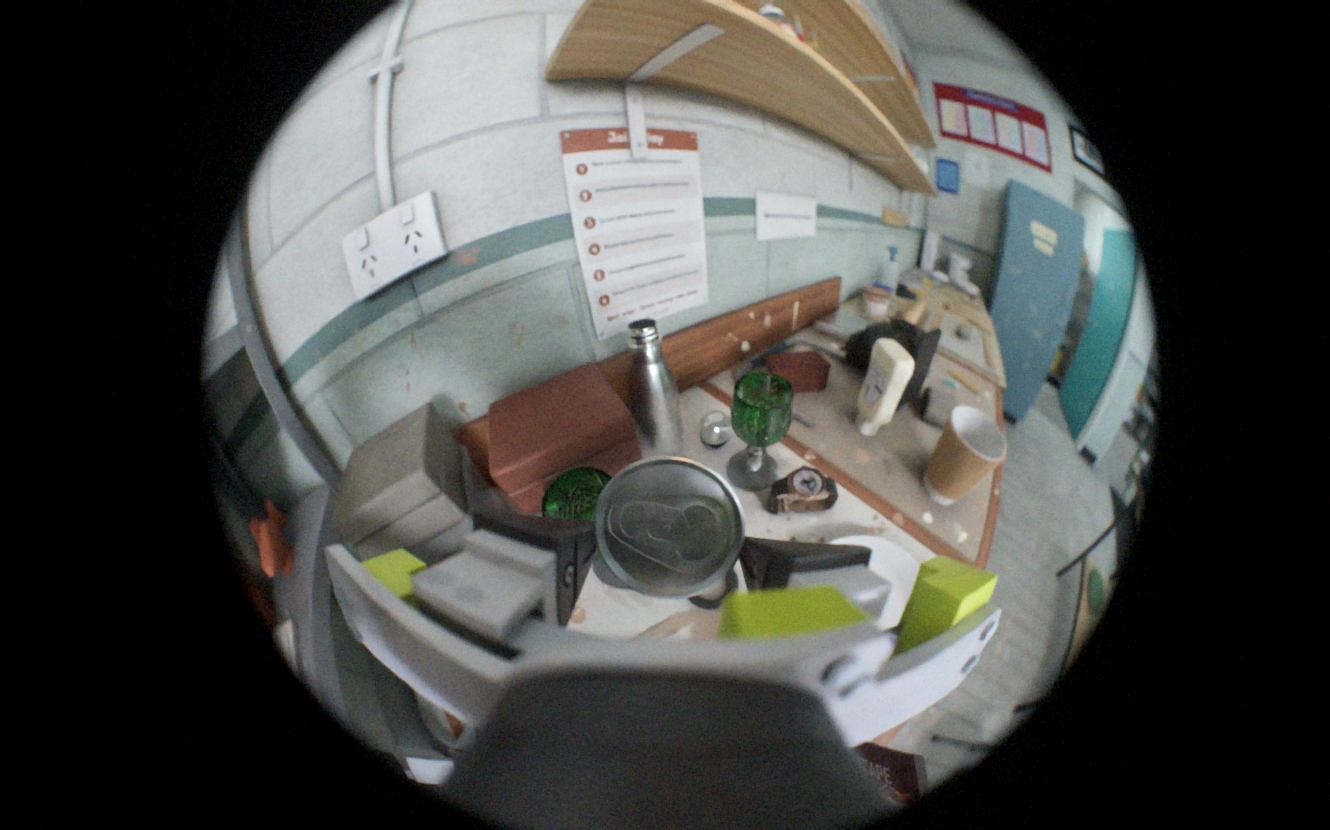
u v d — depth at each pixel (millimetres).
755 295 555
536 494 226
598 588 241
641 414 335
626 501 93
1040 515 485
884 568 208
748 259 498
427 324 234
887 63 208
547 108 191
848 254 743
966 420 248
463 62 86
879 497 288
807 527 278
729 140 346
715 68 193
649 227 354
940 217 1276
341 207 92
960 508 232
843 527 268
